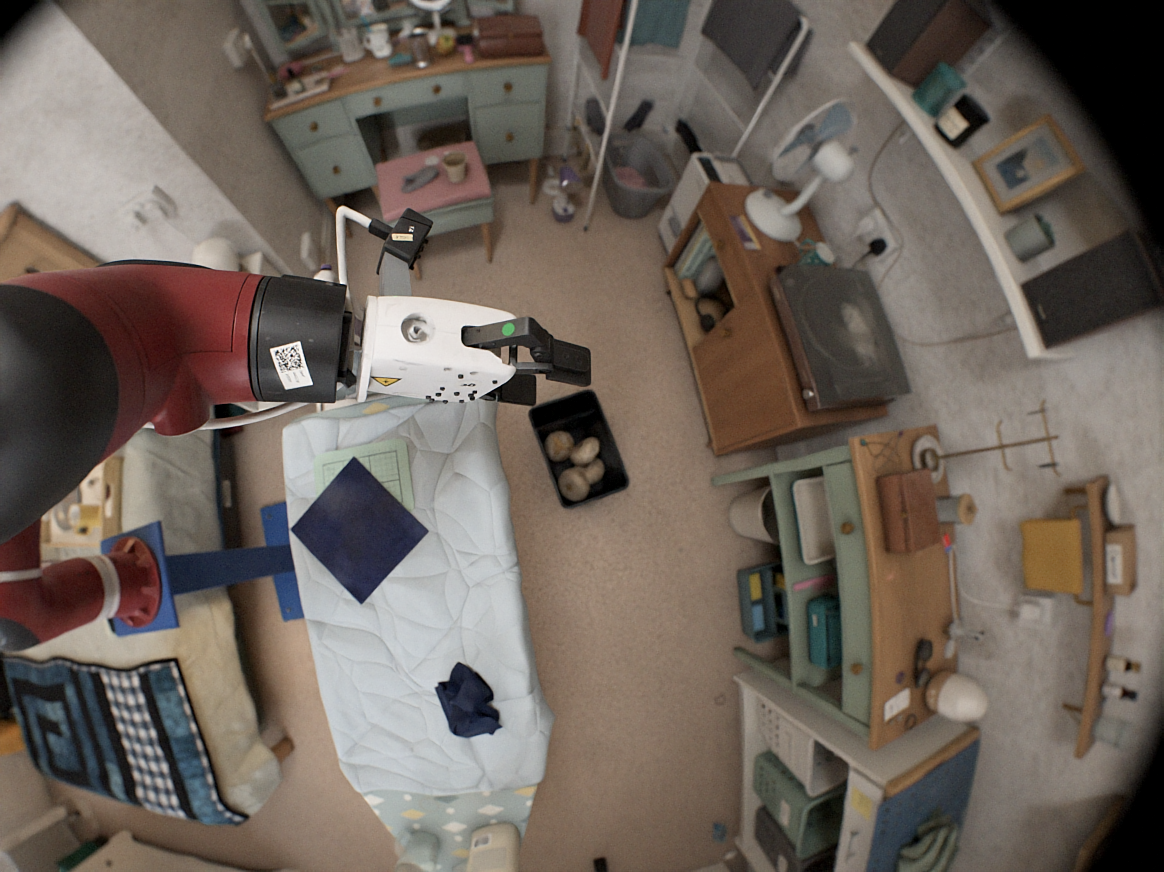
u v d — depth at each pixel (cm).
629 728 138.7
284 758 128.4
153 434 96.7
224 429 145.4
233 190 76.7
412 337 20.8
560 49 103.0
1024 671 46.6
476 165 110.0
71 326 6.9
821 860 98.8
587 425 142.7
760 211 88.9
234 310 15.6
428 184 109.3
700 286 135.3
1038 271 33.9
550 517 146.0
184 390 15.1
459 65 82.1
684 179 117.6
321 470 58.8
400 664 56.5
